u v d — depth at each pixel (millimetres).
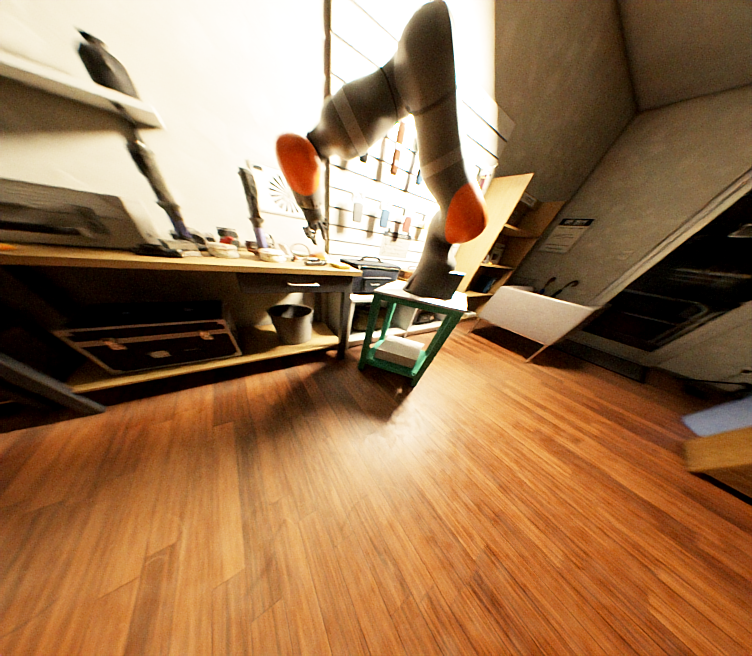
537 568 554
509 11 834
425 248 781
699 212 1577
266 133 747
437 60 363
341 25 648
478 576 524
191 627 401
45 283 722
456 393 1191
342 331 1129
